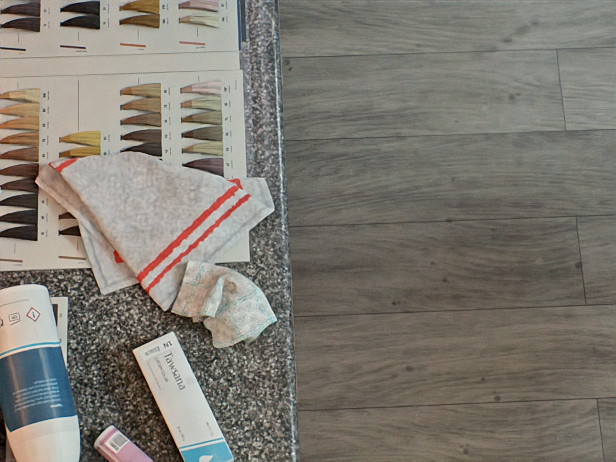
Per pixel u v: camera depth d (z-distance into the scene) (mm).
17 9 1713
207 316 1578
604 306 2574
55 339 1538
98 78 1699
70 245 1631
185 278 1611
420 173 2649
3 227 1636
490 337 2550
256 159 1674
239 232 1632
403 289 2575
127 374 1587
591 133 2684
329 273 2581
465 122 2685
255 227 1647
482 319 2560
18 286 1532
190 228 1615
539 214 2628
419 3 2764
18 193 1650
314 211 2619
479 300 2572
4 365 1509
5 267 1620
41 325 1527
